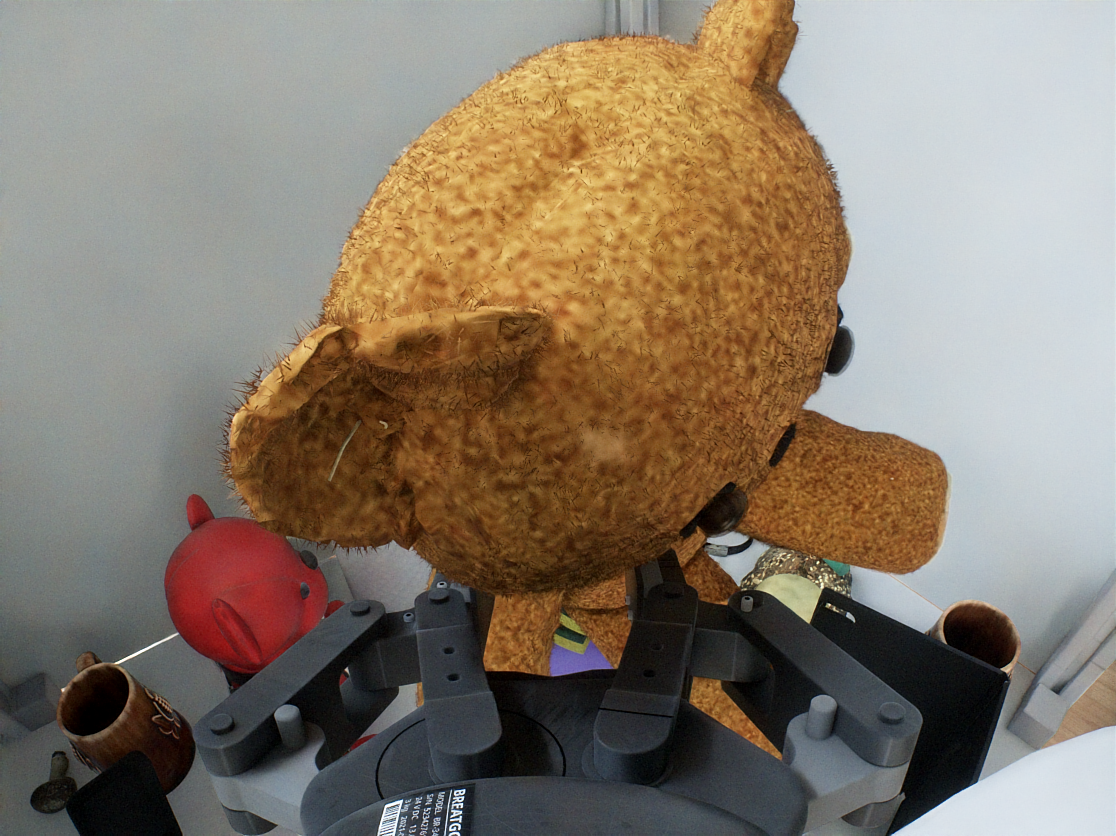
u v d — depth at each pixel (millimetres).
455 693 109
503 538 120
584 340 103
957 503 534
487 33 531
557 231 104
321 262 542
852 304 555
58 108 351
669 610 143
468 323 75
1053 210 371
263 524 98
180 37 382
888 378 552
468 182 108
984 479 501
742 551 674
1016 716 456
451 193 108
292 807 95
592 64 119
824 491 300
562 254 104
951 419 511
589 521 119
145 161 410
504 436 107
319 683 122
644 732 94
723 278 107
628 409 108
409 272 108
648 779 92
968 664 344
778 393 129
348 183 524
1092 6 300
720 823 62
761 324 113
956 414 505
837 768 99
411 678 148
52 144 359
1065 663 437
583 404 105
